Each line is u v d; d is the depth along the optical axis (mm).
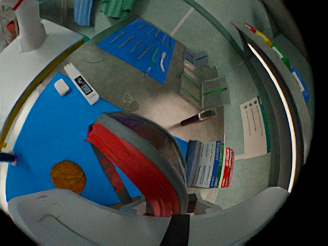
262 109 285
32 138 166
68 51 398
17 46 242
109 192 198
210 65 778
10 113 183
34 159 148
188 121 313
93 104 273
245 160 273
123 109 302
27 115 176
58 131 207
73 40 400
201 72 616
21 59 248
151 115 334
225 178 224
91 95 265
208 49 679
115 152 74
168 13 581
